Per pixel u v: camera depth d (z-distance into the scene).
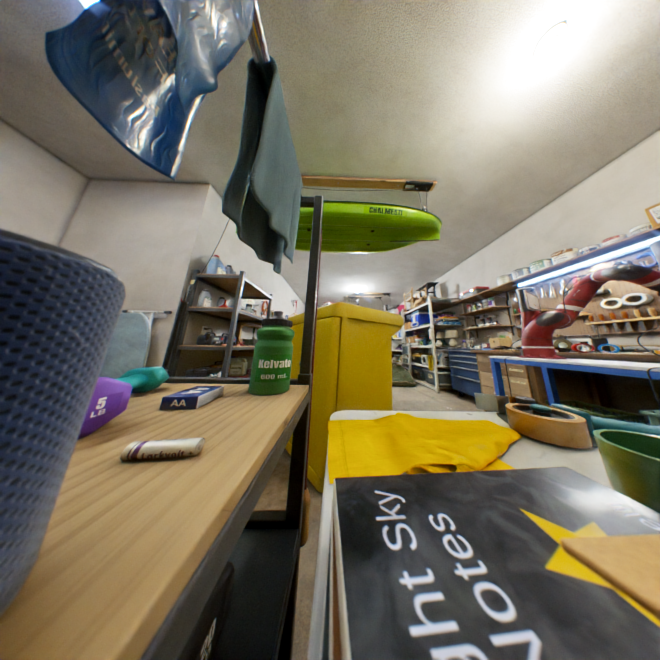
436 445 0.246
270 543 0.320
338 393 0.986
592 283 1.078
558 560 0.085
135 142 0.135
